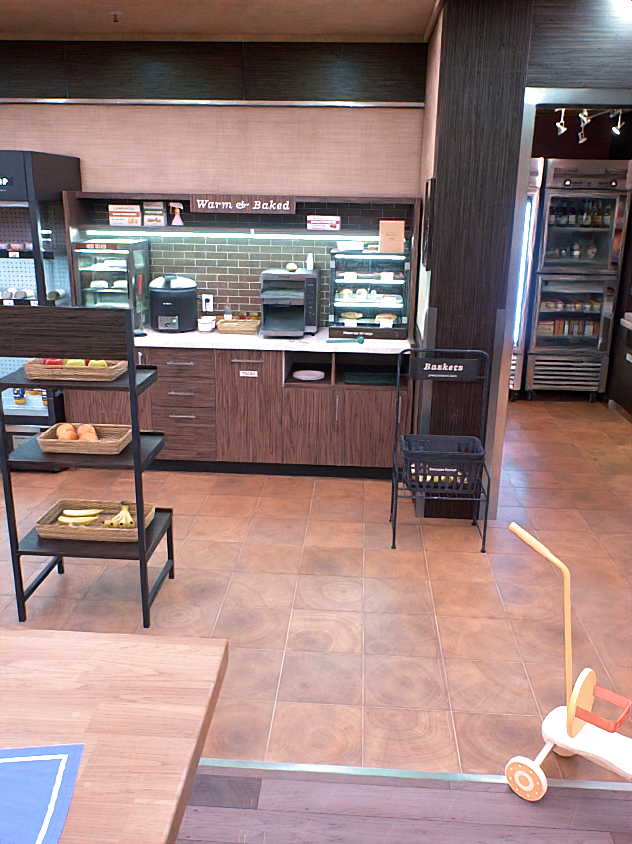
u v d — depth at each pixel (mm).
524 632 3173
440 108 3673
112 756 1168
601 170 6154
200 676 1366
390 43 4627
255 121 4830
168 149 4915
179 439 4823
